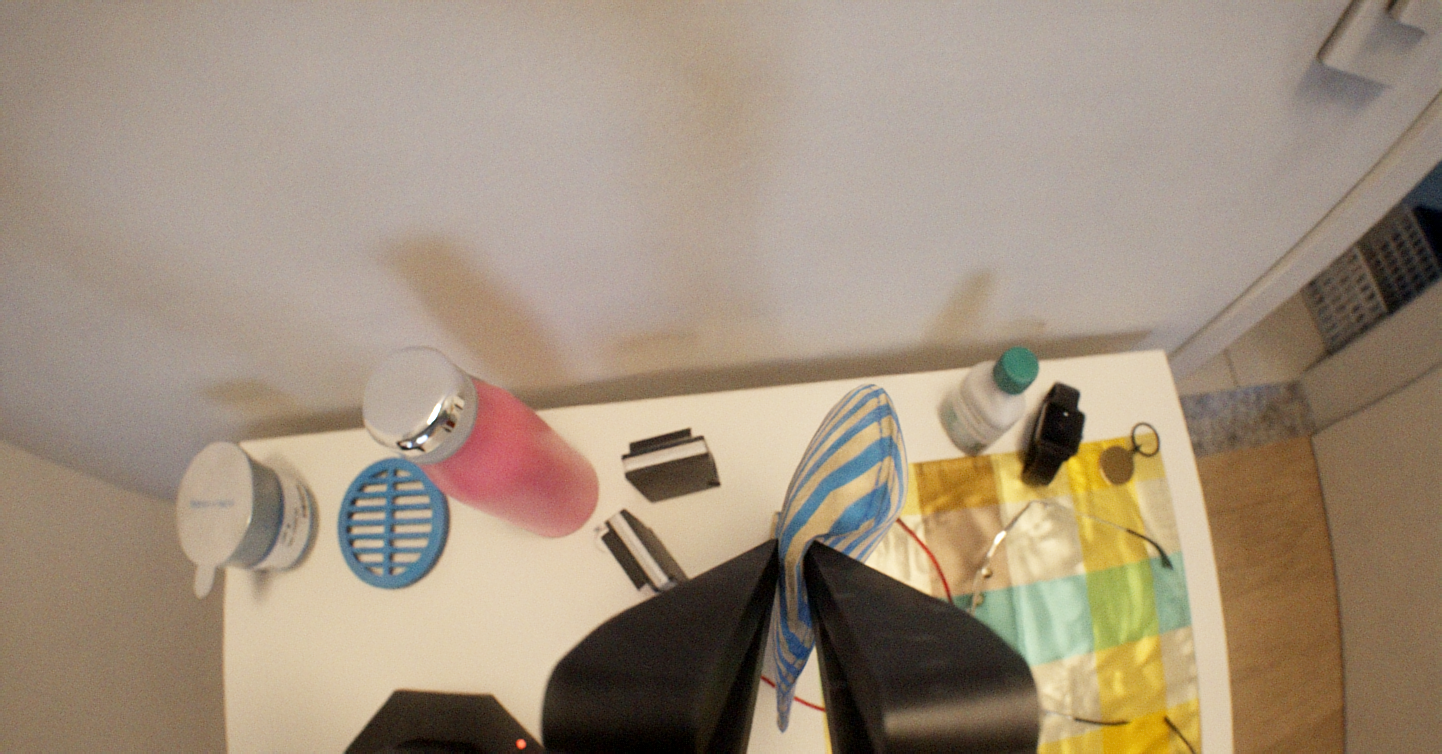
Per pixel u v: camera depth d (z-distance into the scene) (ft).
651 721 0.214
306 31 0.550
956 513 1.437
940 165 0.918
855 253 1.157
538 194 0.922
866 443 0.435
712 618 0.293
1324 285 3.763
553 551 1.491
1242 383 3.866
